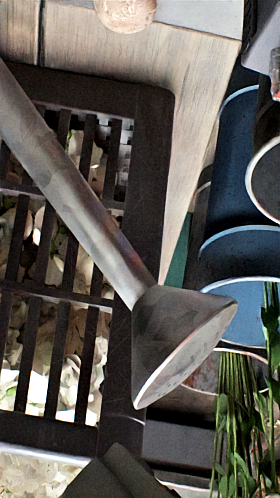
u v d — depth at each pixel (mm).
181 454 1390
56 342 605
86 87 692
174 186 835
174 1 598
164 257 957
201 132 757
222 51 666
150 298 408
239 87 1004
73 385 661
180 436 1402
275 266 871
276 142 698
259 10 508
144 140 676
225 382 1216
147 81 708
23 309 662
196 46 665
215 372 1222
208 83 700
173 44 666
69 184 429
